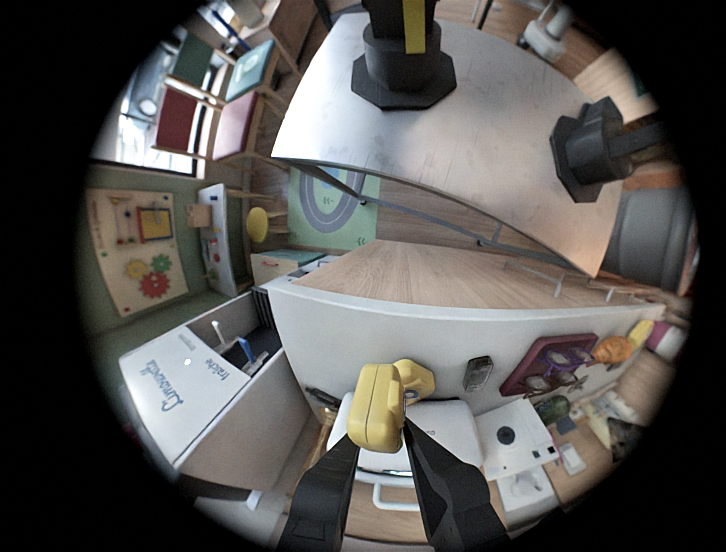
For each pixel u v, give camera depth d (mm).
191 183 520
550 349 131
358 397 68
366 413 58
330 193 988
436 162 205
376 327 148
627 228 268
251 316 398
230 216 907
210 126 484
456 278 300
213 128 521
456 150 195
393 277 277
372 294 202
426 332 144
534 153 171
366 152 213
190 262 604
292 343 175
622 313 101
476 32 105
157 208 326
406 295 208
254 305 416
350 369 173
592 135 88
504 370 150
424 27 67
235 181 872
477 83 150
